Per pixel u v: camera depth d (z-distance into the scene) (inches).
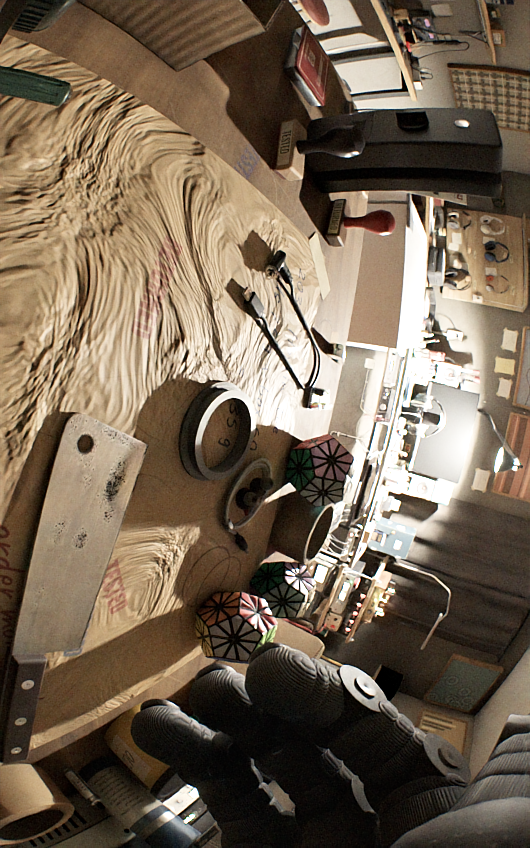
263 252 9.52
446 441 74.35
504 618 65.64
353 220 11.86
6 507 4.97
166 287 6.99
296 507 14.85
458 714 67.16
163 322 7.22
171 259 6.86
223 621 10.23
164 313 7.17
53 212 4.35
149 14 2.77
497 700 57.85
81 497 6.24
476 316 77.01
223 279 8.43
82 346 5.72
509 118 41.33
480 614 70.22
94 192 4.81
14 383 4.75
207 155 6.58
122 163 4.99
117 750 7.47
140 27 3.14
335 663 91.28
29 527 5.44
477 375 77.69
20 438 5.05
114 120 4.38
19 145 3.26
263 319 10.08
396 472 77.53
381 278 29.85
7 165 3.28
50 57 2.59
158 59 4.24
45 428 5.45
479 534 74.06
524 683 49.77
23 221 3.98
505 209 66.63
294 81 7.83
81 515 6.29
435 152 6.97
